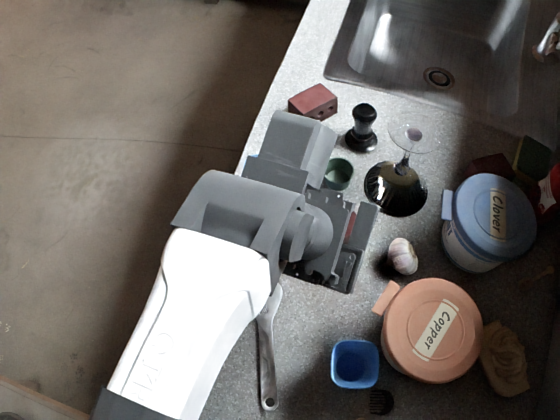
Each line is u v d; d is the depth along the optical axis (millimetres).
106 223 1641
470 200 509
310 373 636
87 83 1711
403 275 634
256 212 235
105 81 1702
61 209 1667
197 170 1624
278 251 250
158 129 1653
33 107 1731
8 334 1653
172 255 226
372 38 839
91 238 1643
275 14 1657
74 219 1657
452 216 533
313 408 632
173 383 208
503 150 632
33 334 1641
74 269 1641
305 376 636
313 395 633
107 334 1611
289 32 1643
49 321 1637
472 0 734
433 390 621
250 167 283
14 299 1660
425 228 635
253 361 642
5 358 1648
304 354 638
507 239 504
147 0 1723
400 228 638
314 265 412
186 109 1649
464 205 508
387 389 626
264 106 667
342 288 423
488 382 605
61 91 1723
